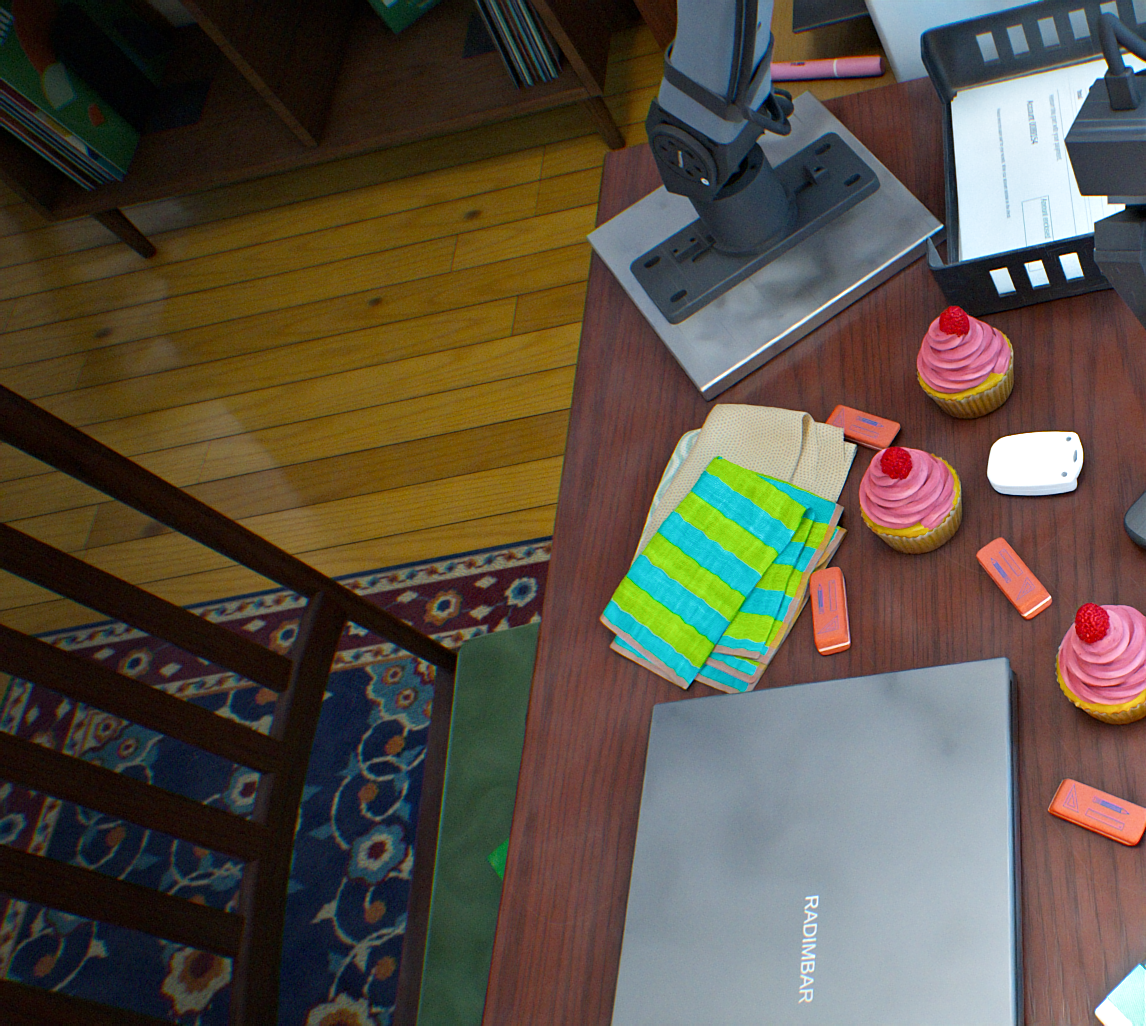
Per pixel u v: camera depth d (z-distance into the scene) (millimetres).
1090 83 1145
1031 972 803
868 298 1097
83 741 2072
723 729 901
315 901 1842
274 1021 1131
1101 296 1041
